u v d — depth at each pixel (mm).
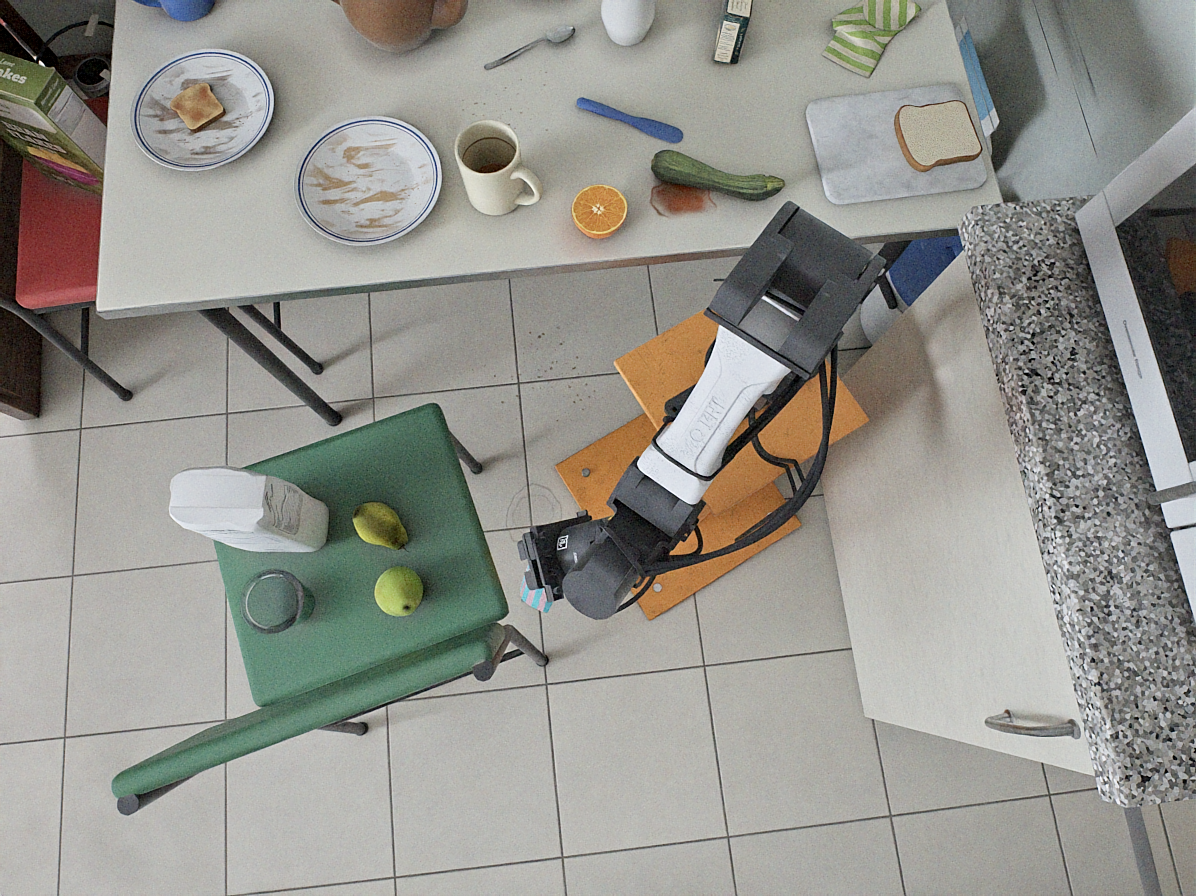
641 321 1784
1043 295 813
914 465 1113
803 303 605
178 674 1581
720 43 1037
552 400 1734
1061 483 763
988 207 839
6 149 1686
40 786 1525
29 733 1550
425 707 1569
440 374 1748
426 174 1011
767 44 1082
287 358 1755
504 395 1737
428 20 1019
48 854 1494
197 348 1760
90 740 1547
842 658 1599
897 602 1223
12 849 1495
